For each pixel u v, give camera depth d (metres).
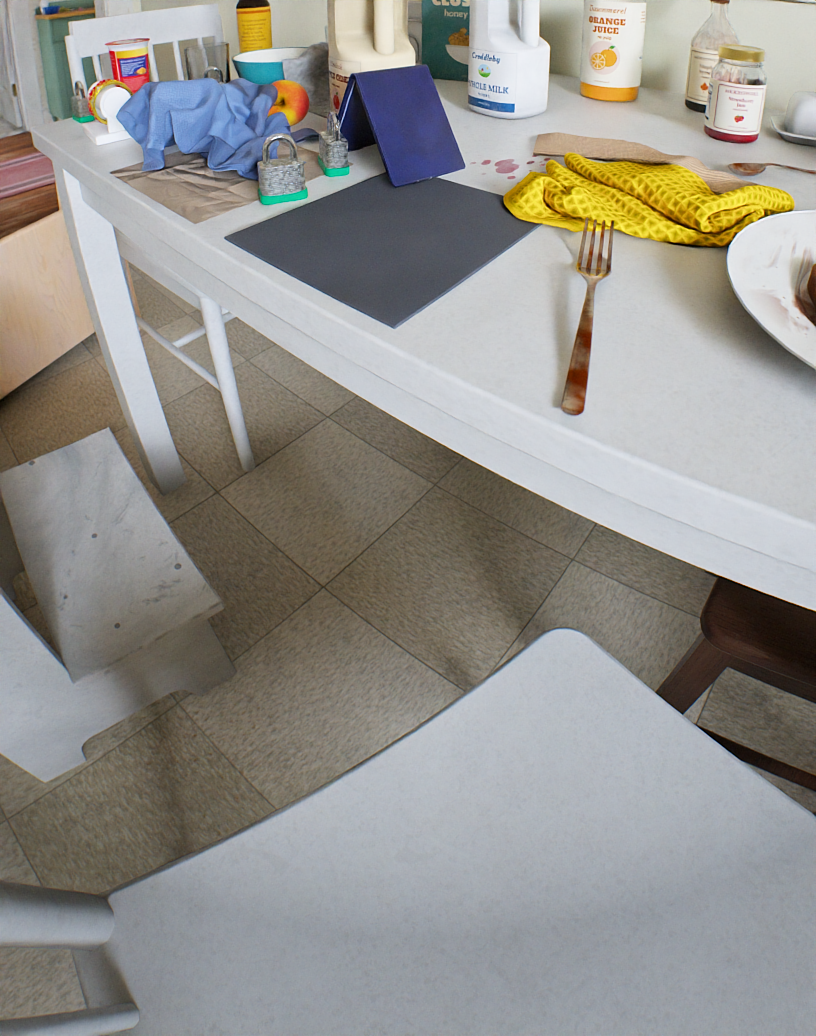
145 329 1.158
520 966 0.135
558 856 0.199
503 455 0.335
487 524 0.926
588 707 0.304
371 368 0.327
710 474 0.212
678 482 0.214
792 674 0.303
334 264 0.394
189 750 0.498
